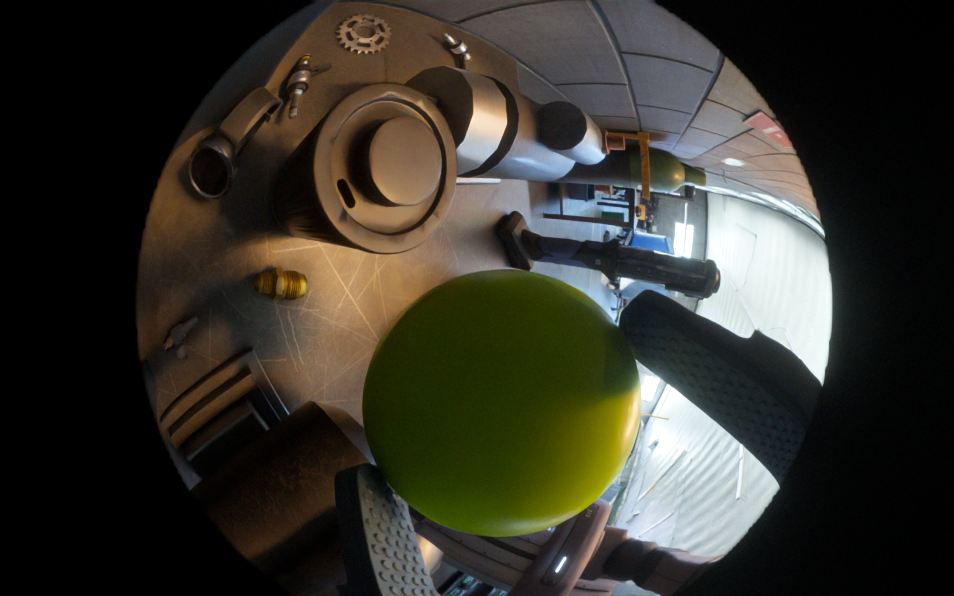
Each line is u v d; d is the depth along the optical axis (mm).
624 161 1078
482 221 383
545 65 384
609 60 303
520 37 265
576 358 68
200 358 108
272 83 98
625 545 279
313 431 123
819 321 1118
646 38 170
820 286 1086
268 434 114
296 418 130
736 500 2209
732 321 6615
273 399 165
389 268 265
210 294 116
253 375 142
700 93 286
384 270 261
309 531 79
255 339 155
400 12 149
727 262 7599
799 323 2033
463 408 64
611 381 66
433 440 62
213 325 120
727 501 2617
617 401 64
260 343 160
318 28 92
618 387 65
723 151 728
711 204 9576
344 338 233
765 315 3888
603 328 75
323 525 88
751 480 2067
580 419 60
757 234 4343
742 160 703
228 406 121
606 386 65
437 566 92
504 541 434
